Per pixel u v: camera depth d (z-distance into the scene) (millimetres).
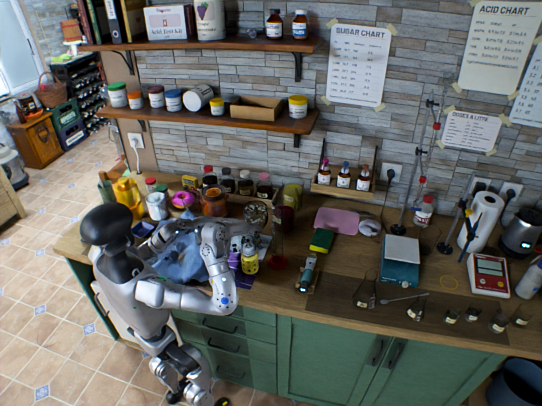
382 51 1121
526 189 1261
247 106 1232
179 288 880
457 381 1131
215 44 1074
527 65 1004
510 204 1326
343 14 1086
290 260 1250
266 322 1177
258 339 1269
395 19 1048
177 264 1232
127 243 895
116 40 1173
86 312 2090
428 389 1214
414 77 1148
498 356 970
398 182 1430
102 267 904
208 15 1067
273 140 1474
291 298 1114
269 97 1358
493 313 1025
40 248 2568
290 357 1313
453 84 1113
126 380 1734
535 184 1236
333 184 1304
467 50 1031
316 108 1335
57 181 3382
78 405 1606
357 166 1440
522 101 1069
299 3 1101
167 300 865
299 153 1481
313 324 1109
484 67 1046
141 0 1167
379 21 1070
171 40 1154
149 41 1168
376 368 1186
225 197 1407
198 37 1138
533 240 1151
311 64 1231
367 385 1287
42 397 1629
